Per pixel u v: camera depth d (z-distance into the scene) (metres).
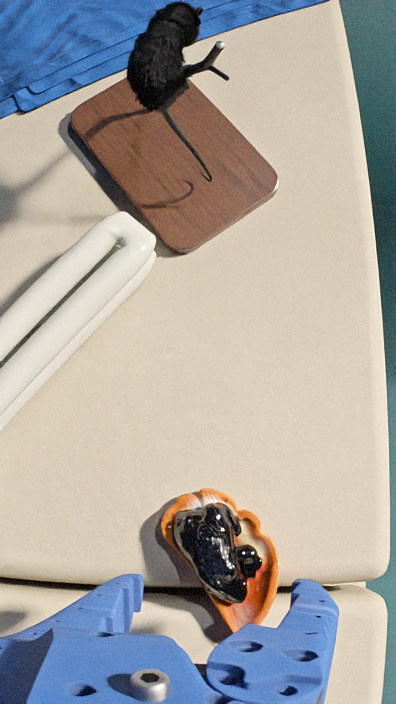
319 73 0.255
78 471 0.213
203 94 0.245
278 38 0.260
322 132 0.247
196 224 0.230
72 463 0.213
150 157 0.237
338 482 0.214
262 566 0.202
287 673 0.087
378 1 0.342
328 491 0.213
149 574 0.206
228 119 0.242
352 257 0.234
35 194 0.237
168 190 0.233
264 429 0.218
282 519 0.210
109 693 0.080
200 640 0.200
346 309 0.229
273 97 0.251
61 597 0.206
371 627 0.201
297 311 0.228
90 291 0.202
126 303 0.227
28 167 0.240
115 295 0.217
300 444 0.217
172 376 0.221
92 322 0.214
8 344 0.198
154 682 0.080
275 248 0.234
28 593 0.207
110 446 0.215
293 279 0.231
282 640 0.102
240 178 0.235
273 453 0.216
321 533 0.209
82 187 0.238
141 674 0.082
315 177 0.242
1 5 0.259
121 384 0.220
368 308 0.230
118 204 0.237
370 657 0.199
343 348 0.225
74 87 0.248
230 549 0.195
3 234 0.233
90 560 0.205
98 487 0.211
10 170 0.240
